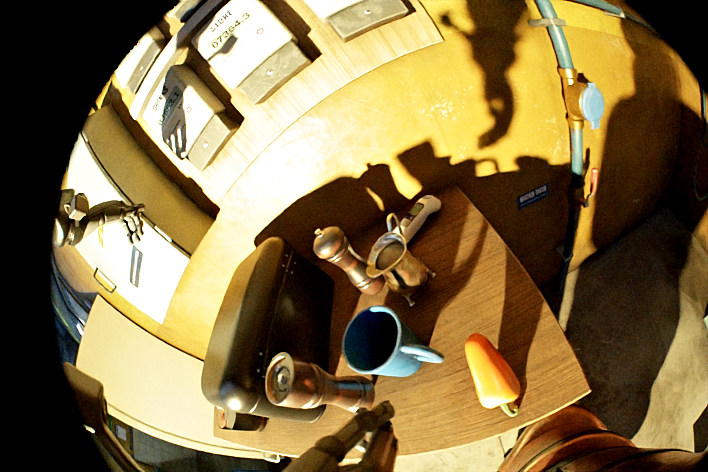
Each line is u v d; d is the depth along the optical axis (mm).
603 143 384
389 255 323
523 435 500
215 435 386
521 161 434
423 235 407
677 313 429
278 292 305
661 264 585
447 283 323
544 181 486
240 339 223
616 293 720
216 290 539
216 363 215
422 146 384
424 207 390
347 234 513
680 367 307
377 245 304
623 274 731
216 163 278
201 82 140
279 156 332
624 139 360
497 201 520
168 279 294
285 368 183
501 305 263
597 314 740
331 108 292
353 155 372
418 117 336
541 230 637
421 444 208
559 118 341
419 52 234
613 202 586
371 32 185
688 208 416
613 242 820
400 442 220
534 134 378
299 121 294
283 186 381
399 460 810
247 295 266
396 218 313
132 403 282
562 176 477
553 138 385
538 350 209
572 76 202
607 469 91
